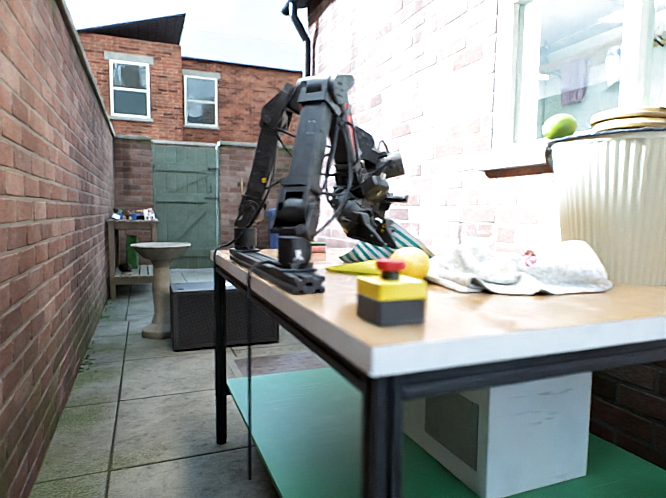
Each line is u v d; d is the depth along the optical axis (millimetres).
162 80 10770
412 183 2482
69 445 1709
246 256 1166
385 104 2738
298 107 1244
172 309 2861
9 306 1258
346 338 563
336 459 1190
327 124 951
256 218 1280
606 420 1459
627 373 1393
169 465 1582
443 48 2201
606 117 984
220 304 1688
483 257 1022
